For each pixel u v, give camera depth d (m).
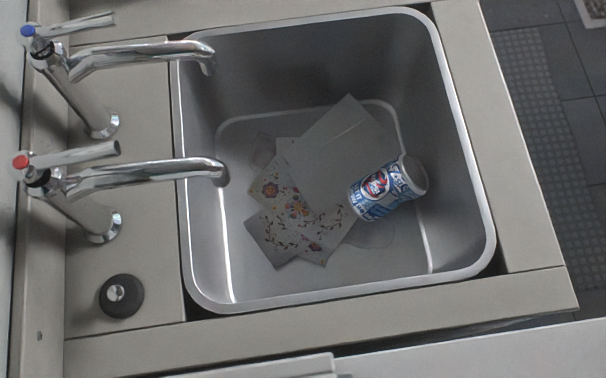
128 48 0.550
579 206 1.575
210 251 0.738
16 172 0.451
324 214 0.853
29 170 0.452
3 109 0.555
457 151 0.683
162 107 0.694
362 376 0.552
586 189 1.594
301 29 0.748
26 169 0.452
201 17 0.746
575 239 1.538
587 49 1.781
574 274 1.501
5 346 0.497
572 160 1.629
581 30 1.810
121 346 0.585
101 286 0.609
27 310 0.516
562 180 1.605
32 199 0.558
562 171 1.616
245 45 0.762
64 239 0.625
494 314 0.593
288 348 0.582
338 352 0.765
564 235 1.543
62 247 0.616
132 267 0.617
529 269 0.612
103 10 0.752
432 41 0.725
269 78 0.844
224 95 0.868
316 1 0.754
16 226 0.549
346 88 0.903
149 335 0.589
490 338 0.565
